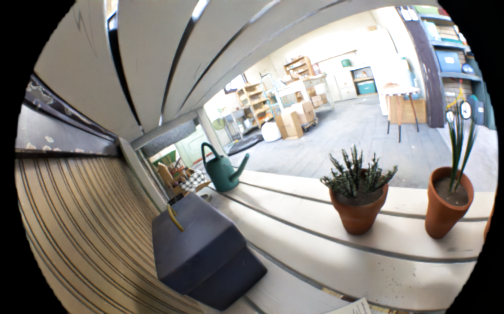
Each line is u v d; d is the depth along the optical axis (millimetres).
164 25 81
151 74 160
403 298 61
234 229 175
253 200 466
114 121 211
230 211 456
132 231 306
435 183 113
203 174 1389
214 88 460
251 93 4105
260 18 137
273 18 144
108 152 387
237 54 249
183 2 63
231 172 592
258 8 112
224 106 4108
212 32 137
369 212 161
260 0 96
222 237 164
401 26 540
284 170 1439
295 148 1845
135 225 354
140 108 255
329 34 3139
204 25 114
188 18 89
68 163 124
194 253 144
